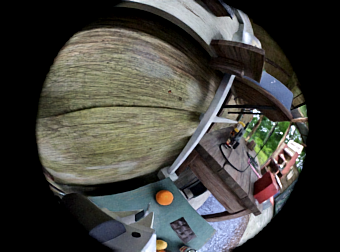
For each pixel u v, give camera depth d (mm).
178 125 256
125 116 140
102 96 84
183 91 172
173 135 271
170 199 198
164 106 167
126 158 200
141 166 292
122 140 163
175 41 86
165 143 270
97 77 62
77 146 86
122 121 141
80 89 51
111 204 124
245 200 106
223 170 207
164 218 152
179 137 301
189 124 292
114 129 138
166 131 238
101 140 127
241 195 129
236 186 157
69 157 69
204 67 159
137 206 165
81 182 119
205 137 344
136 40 59
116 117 129
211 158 243
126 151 187
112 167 199
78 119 74
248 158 337
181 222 141
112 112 119
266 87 89
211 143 318
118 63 70
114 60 64
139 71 97
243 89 177
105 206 103
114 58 61
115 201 142
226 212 171
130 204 161
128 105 126
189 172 821
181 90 167
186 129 299
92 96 72
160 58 100
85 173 129
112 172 210
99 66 54
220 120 363
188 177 757
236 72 82
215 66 109
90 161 123
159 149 269
